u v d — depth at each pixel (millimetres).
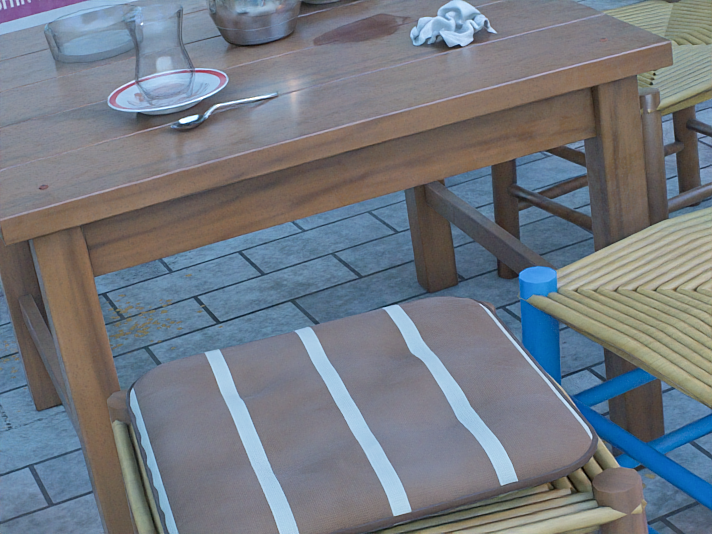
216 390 1131
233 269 2166
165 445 1072
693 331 1177
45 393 1859
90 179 1264
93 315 1294
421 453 1009
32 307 1774
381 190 1364
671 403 1673
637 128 1423
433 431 1043
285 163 1285
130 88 1434
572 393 1725
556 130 1407
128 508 1368
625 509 992
